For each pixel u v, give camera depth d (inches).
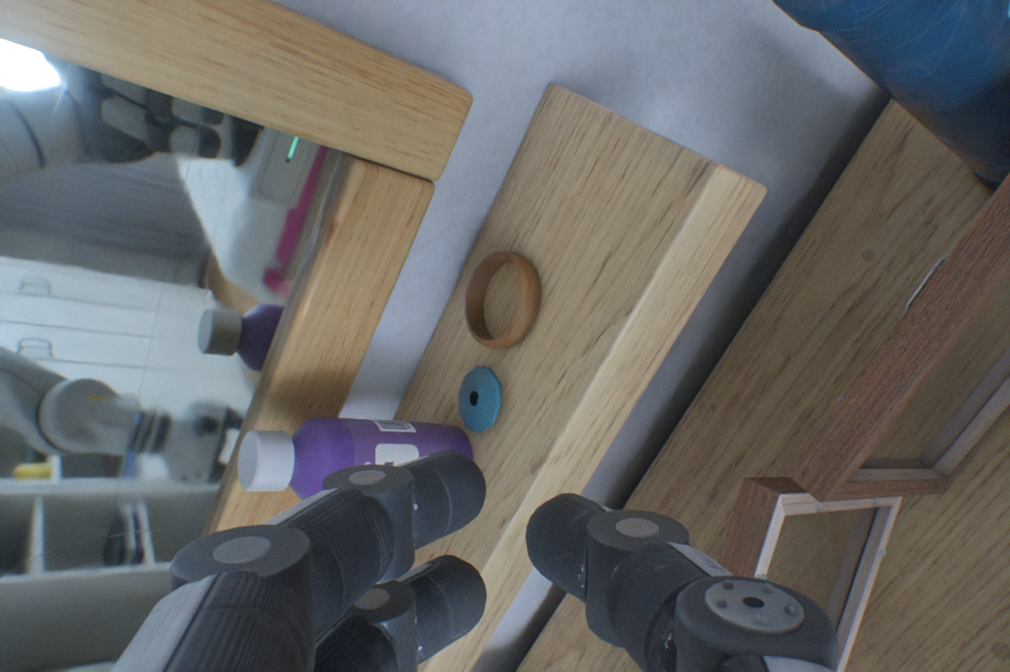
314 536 4.94
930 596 15.94
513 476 12.85
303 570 4.51
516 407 13.04
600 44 13.70
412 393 16.03
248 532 4.86
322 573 4.78
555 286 12.62
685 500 21.44
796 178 19.41
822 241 19.06
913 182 17.39
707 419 21.20
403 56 11.85
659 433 23.54
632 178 11.46
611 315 11.44
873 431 11.50
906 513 16.55
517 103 13.50
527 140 13.84
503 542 12.95
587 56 13.71
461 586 6.75
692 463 21.42
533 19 12.68
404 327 15.22
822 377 18.57
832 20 9.24
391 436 12.76
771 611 4.56
